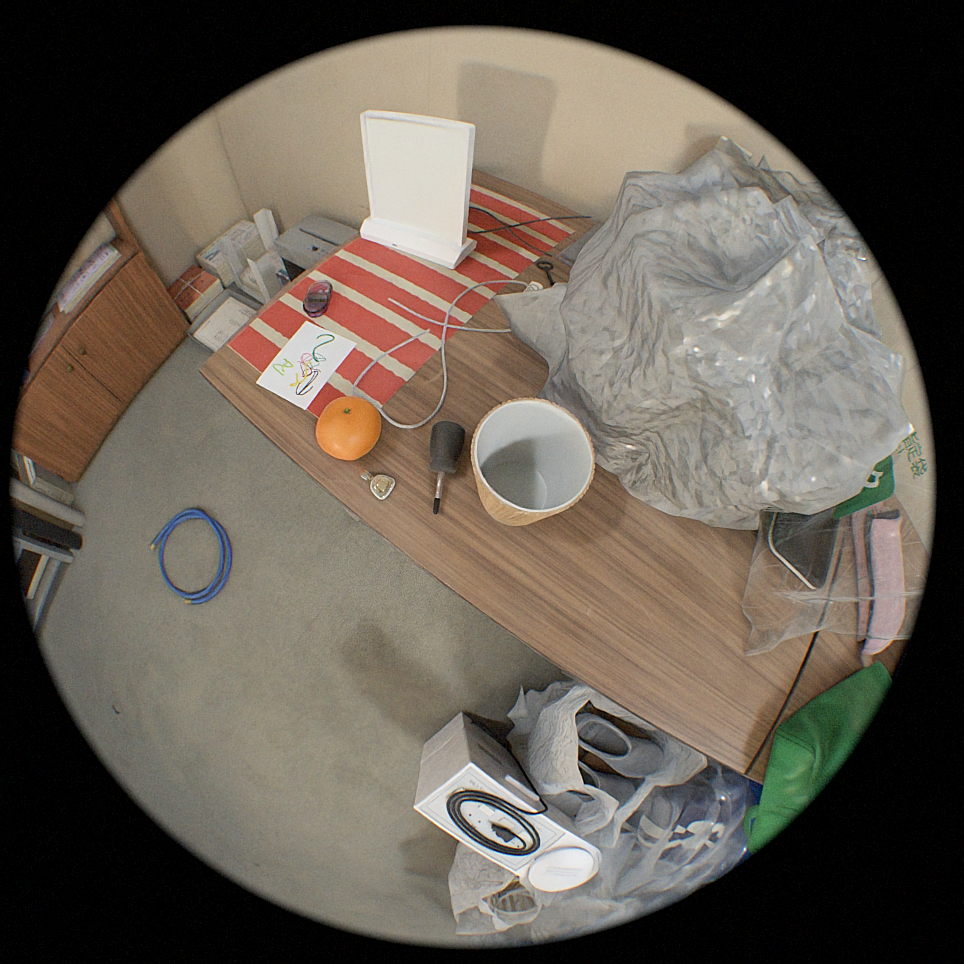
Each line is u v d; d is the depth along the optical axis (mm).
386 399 470
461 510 438
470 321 512
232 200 1260
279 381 470
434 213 487
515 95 483
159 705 910
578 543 435
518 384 488
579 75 384
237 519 1124
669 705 384
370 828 870
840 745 265
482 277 538
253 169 1063
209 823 788
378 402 469
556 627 407
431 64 470
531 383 489
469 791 579
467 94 522
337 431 402
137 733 856
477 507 440
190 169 940
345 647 1043
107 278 783
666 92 333
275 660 1012
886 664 393
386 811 895
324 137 792
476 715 1010
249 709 956
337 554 1118
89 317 790
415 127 353
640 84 344
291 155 915
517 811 574
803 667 399
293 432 452
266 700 972
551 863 519
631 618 413
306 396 465
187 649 987
